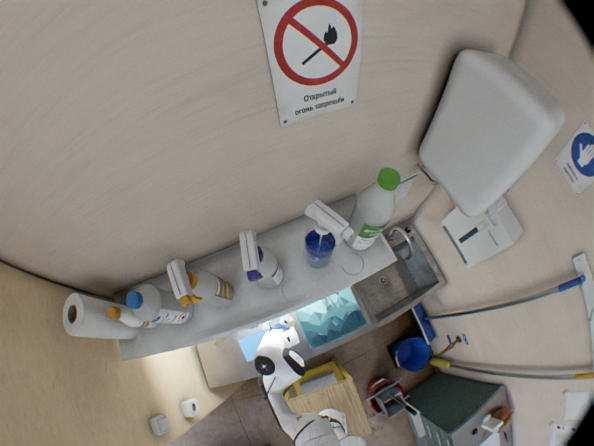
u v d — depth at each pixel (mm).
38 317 313
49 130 165
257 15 164
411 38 212
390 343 1474
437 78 295
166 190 346
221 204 437
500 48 201
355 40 211
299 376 552
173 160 301
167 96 215
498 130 213
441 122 349
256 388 1522
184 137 275
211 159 329
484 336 684
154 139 257
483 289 693
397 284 1274
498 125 208
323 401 848
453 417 567
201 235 510
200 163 327
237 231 556
